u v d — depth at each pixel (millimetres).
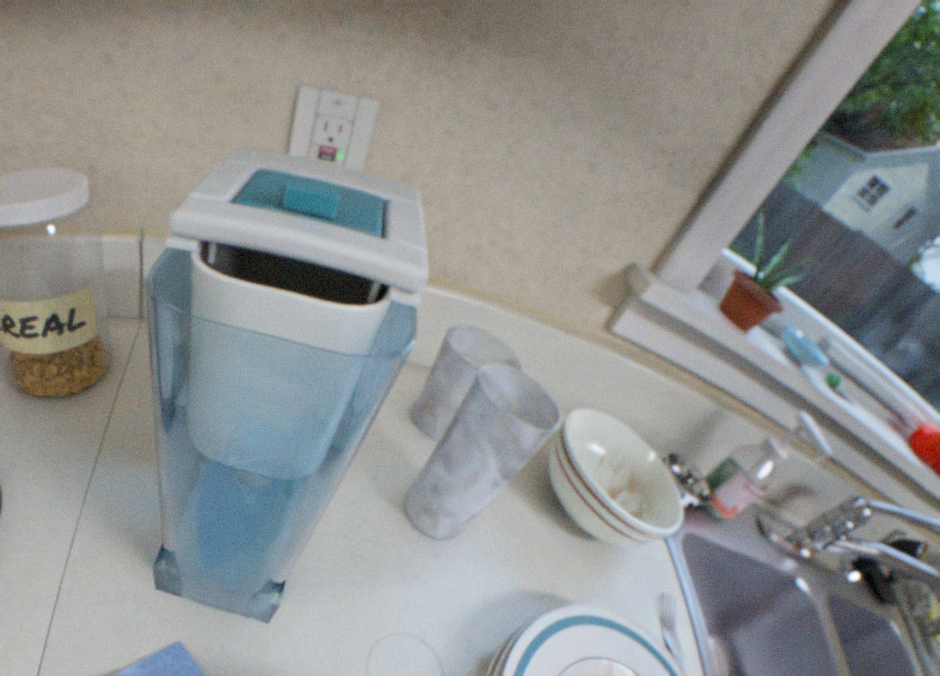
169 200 386
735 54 122
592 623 331
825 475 382
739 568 442
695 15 116
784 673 442
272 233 157
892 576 388
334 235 156
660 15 127
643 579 394
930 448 256
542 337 413
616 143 223
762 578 440
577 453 416
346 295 257
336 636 360
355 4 197
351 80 255
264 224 157
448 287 408
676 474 450
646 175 234
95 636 356
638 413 449
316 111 284
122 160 351
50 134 328
